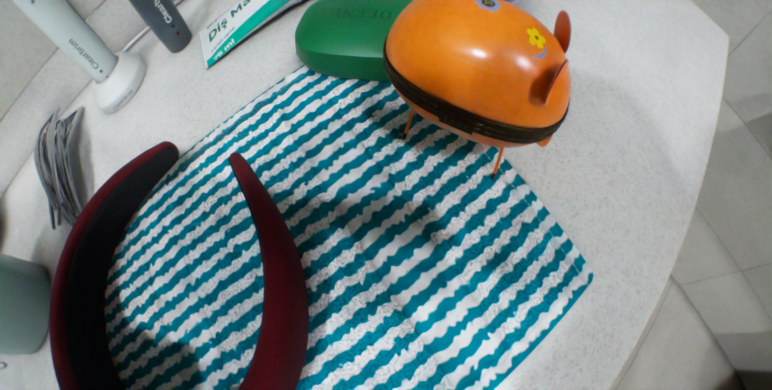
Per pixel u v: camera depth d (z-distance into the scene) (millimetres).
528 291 117
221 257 139
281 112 166
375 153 150
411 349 116
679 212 120
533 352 111
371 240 134
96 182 175
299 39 155
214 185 154
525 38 79
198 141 172
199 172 159
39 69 178
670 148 134
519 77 81
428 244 131
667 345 722
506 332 113
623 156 137
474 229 130
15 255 164
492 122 94
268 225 110
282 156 155
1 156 178
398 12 148
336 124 159
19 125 182
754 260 453
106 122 197
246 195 117
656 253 115
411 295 124
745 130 382
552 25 177
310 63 159
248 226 143
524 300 116
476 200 135
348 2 156
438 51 89
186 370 120
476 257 126
